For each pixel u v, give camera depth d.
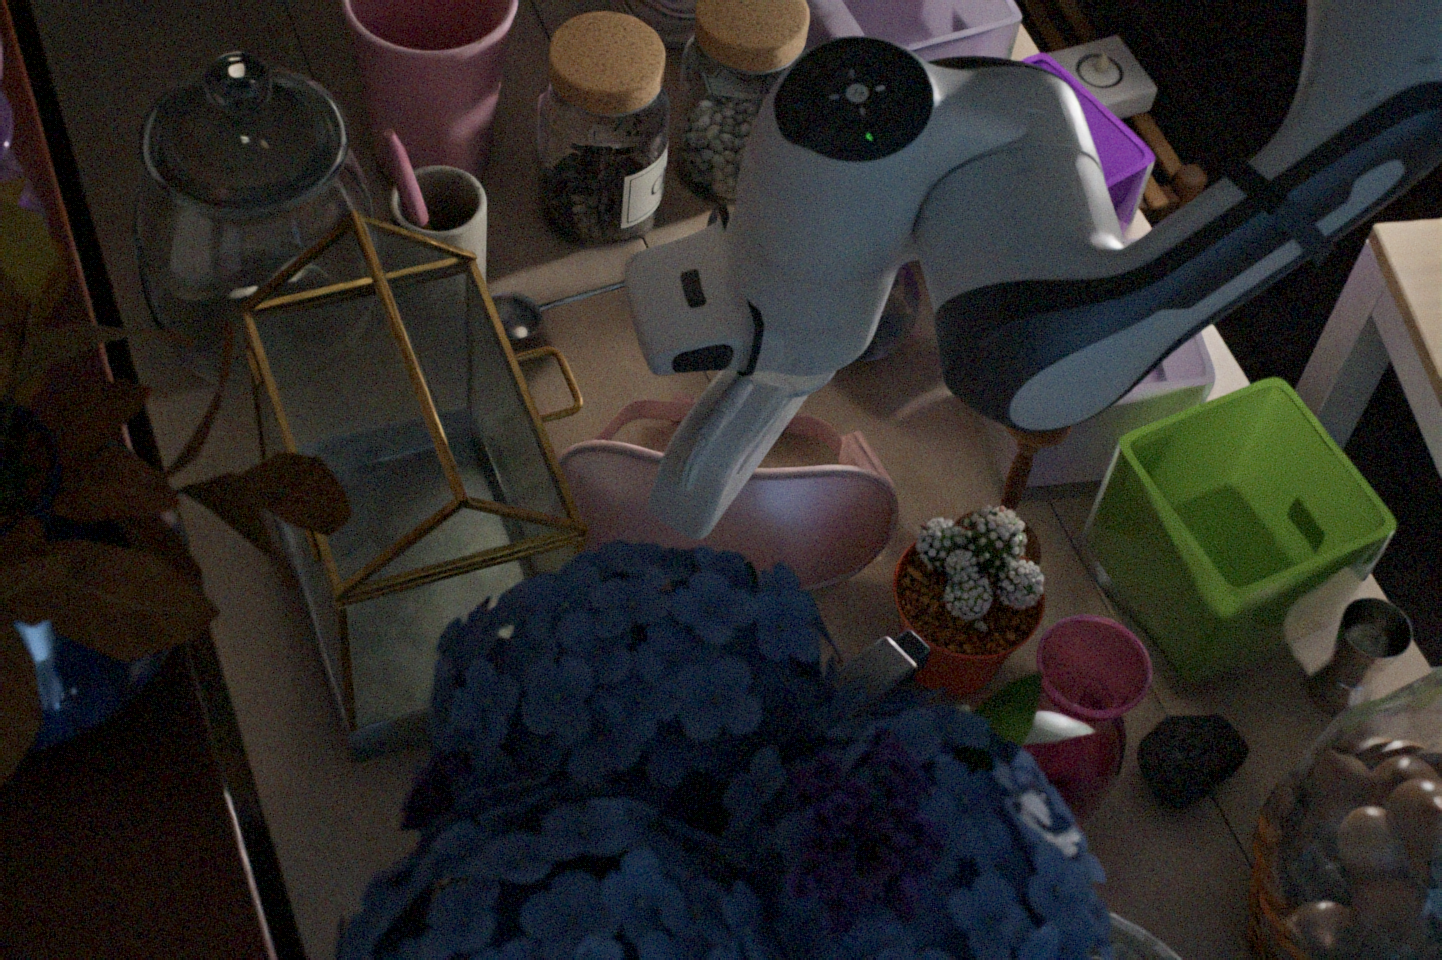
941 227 1.045
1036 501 1.422
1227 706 1.345
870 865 0.698
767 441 1.197
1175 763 1.272
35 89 2.411
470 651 0.801
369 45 1.409
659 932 0.674
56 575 0.697
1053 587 1.384
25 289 0.776
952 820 0.718
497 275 1.493
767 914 0.727
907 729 0.742
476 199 1.430
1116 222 1.050
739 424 1.145
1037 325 0.998
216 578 1.334
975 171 1.039
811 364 1.122
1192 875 1.276
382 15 1.485
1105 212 1.041
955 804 0.720
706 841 0.740
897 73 1.005
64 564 0.694
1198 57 2.785
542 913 0.674
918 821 0.692
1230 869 1.280
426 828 0.734
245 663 1.301
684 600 0.779
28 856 0.827
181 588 0.770
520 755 0.779
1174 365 1.405
